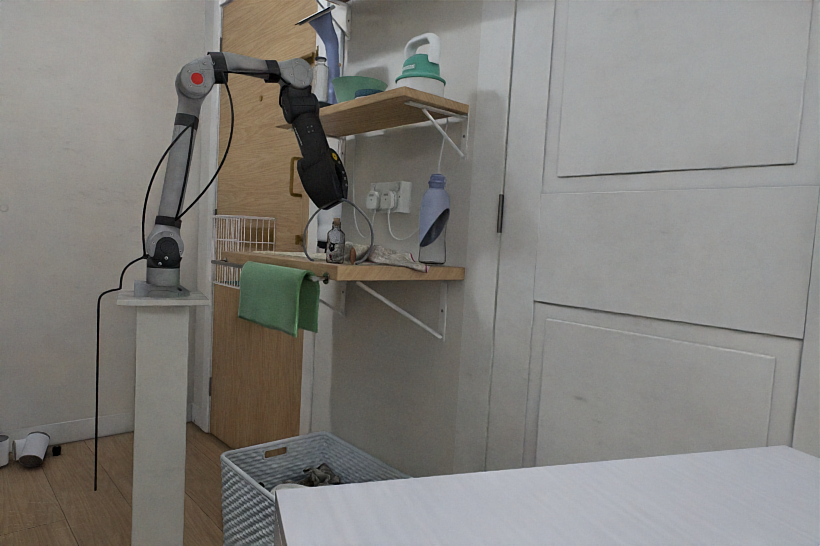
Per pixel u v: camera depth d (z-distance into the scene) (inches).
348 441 70.87
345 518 17.17
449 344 57.19
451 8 56.75
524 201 50.18
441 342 58.07
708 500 19.87
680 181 40.04
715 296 38.12
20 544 66.03
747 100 36.62
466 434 55.46
